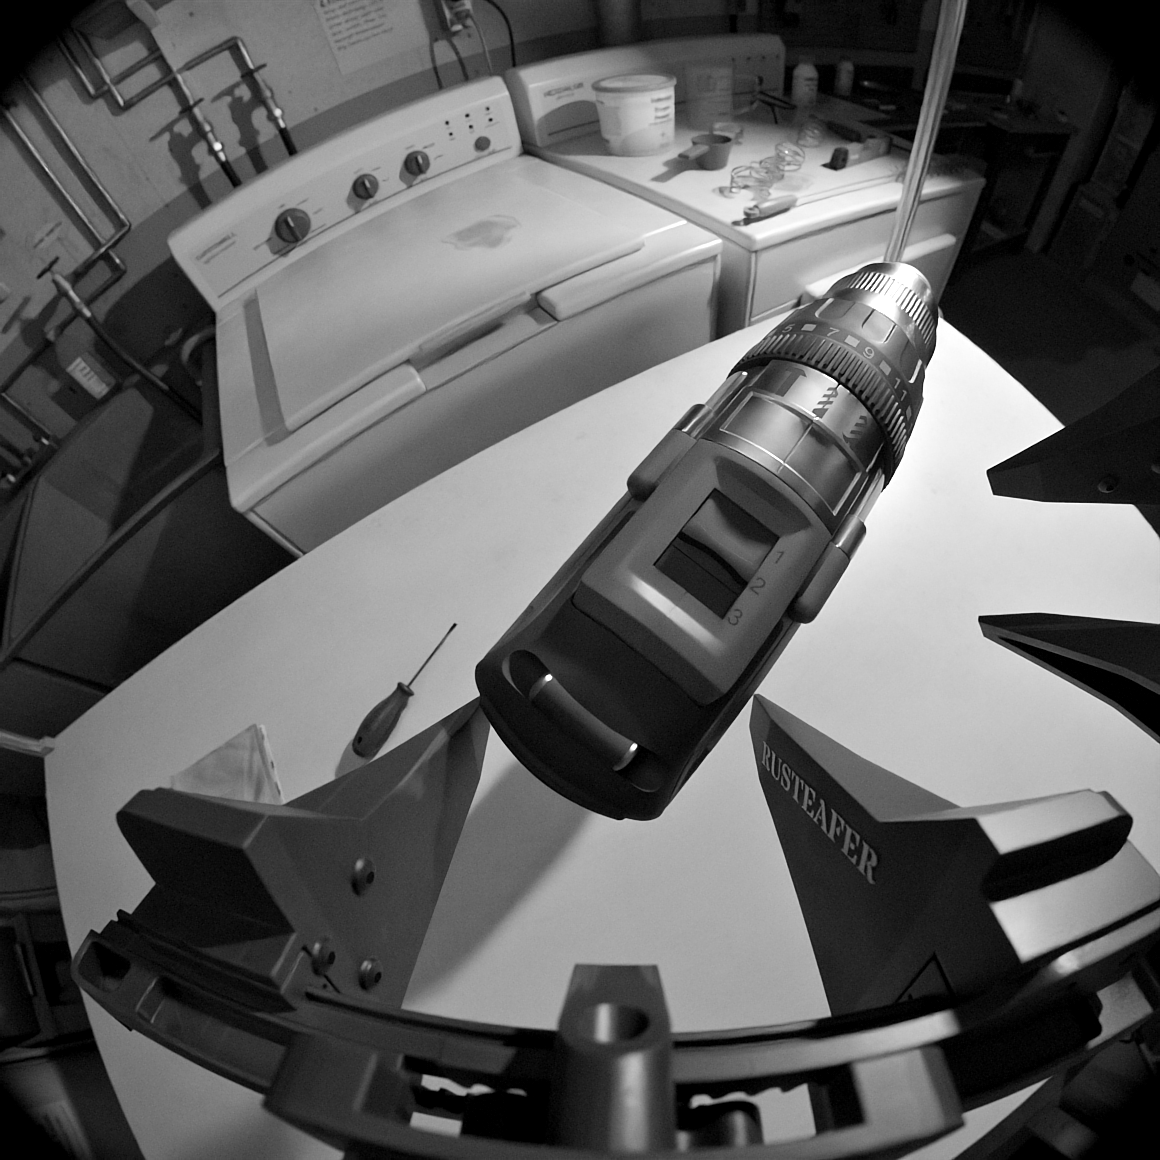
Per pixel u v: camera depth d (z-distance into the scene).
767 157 0.598
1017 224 1.670
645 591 0.092
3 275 0.479
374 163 0.655
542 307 0.542
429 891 0.089
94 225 0.555
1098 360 1.460
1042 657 0.086
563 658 0.093
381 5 0.528
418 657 0.442
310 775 0.408
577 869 0.348
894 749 0.345
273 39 0.489
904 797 0.067
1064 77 0.958
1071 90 0.980
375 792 0.077
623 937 0.321
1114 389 1.383
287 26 0.481
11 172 0.359
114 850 0.395
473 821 0.375
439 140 0.677
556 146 0.772
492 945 0.330
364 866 0.067
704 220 0.580
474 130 0.689
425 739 0.099
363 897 0.068
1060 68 0.938
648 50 0.674
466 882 0.354
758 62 0.749
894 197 0.567
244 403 0.541
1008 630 0.087
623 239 0.525
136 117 0.456
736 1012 0.282
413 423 0.536
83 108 0.374
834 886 0.073
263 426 0.509
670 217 0.573
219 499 0.650
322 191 0.648
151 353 0.838
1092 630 0.068
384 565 0.490
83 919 0.359
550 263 0.520
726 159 0.617
